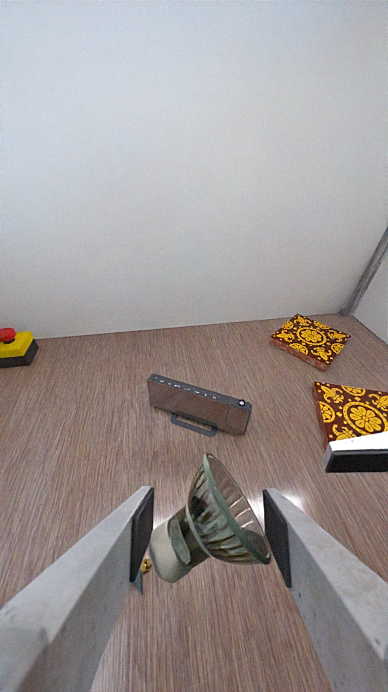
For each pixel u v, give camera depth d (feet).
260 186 1.583
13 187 1.385
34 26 1.040
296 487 1.204
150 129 1.315
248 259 1.908
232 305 2.177
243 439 1.397
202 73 1.209
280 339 1.981
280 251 1.907
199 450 1.344
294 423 1.480
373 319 2.187
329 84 1.310
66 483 1.208
